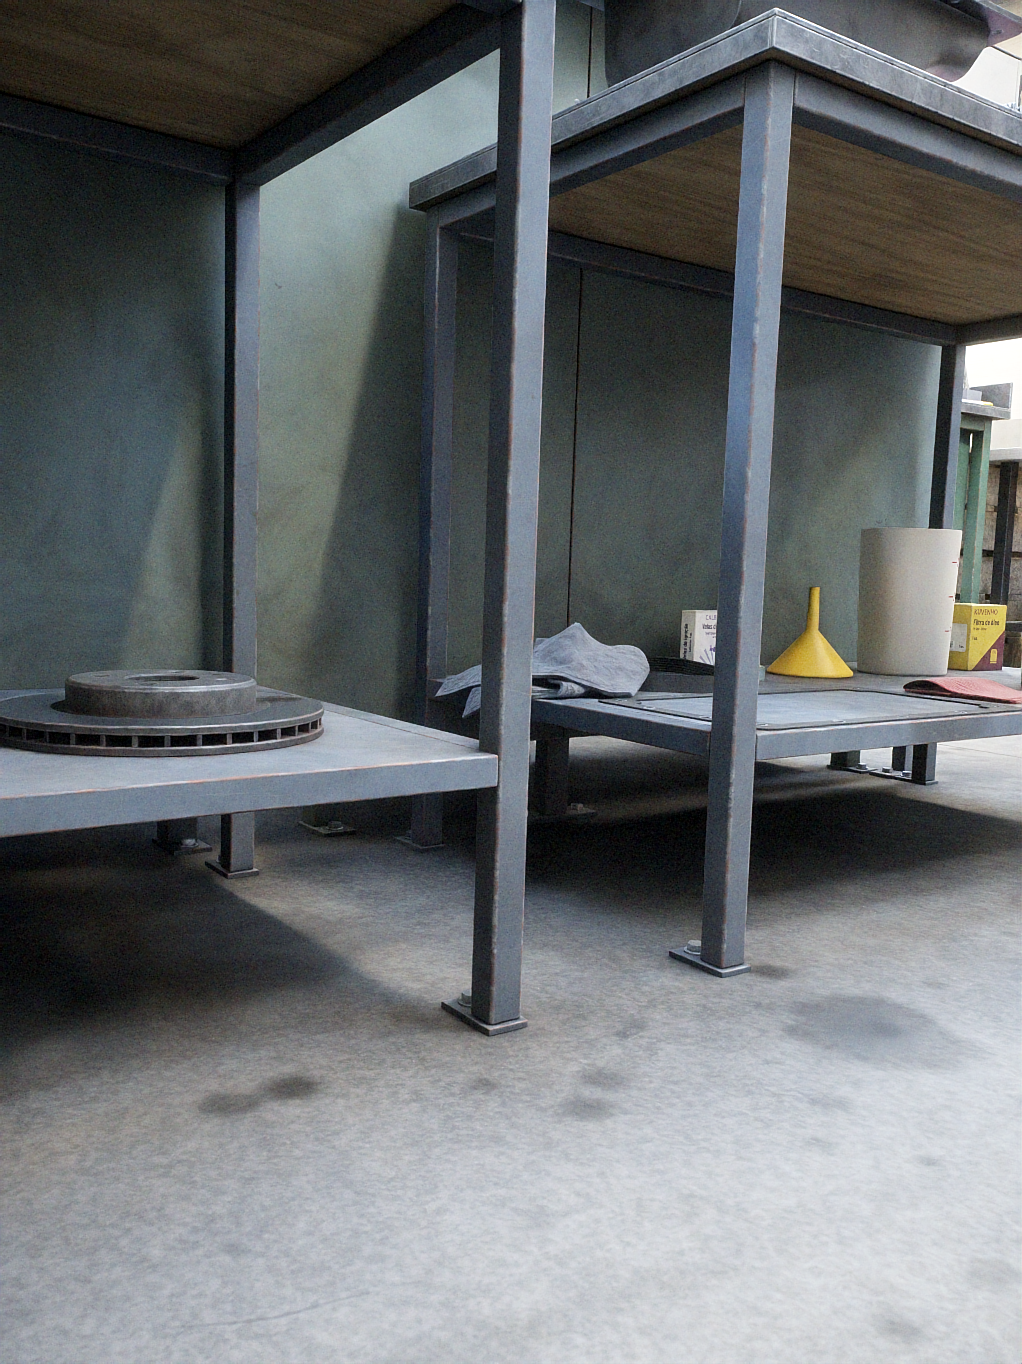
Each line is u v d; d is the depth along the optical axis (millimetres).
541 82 862
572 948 1134
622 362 1679
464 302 1518
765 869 1461
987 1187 720
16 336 1214
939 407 2050
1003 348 6243
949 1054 916
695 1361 554
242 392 1294
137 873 1349
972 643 1875
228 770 799
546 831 1628
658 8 1159
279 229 1365
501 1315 581
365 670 1487
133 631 1312
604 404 1668
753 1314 590
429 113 1462
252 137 1225
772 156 1004
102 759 826
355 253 1423
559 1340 565
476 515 1561
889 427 2036
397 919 1207
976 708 1338
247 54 1026
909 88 1074
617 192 1360
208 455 1342
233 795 777
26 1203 668
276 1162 719
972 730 1260
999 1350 571
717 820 1068
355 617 1471
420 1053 882
